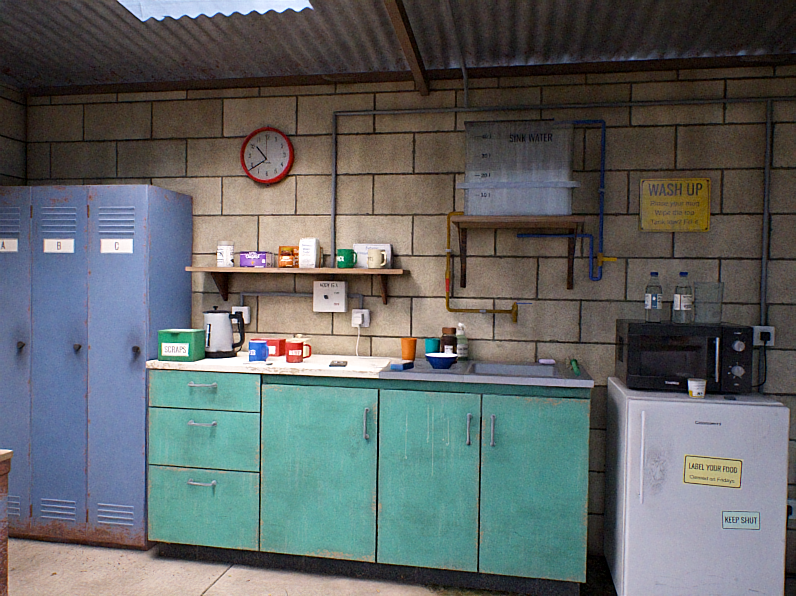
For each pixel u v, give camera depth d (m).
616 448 2.652
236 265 3.298
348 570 2.768
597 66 2.954
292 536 2.748
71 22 2.775
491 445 2.549
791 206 2.819
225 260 3.132
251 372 2.760
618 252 2.956
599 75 2.953
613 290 2.964
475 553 2.606
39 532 3.059
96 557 2.906
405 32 2.454
